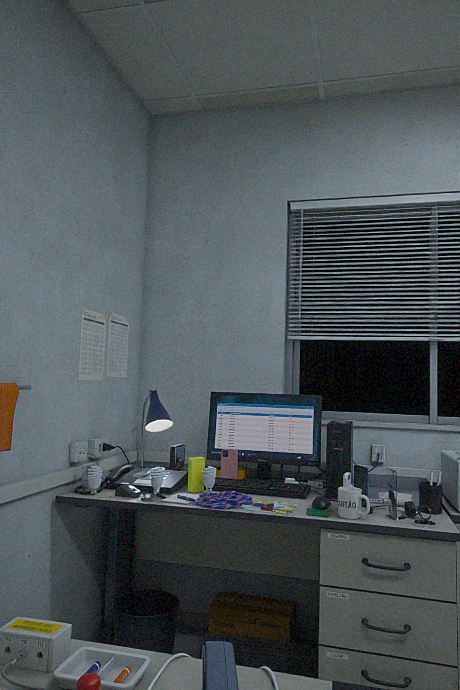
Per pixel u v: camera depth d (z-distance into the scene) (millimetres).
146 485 2050
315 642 2393
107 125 2348
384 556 1679
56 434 1982
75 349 2103
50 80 1922
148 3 2000
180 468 2350
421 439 2365
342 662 1683
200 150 2739
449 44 2185
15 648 791
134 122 2624
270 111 2666
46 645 780
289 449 2287
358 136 2549
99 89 2275
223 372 2609
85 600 2218
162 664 804
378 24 2077
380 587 1675
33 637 785
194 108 2730
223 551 2334
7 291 1698
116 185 2438
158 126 2808
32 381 1832
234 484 2132
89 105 2193
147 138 2783
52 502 1964
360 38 2159
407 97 2509
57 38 1965
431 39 2157
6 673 771
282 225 2601
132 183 2607
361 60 2299
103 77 2310
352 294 2520
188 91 2571
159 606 2197
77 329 2116
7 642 795
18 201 1748
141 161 2710
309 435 2284
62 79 1998
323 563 1721
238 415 2365
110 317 2391
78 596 2162
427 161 2462
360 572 1692
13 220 1723
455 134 2443
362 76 2413
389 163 2502
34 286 1836
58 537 2009
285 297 2604
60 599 2032
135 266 2652
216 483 2149
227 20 2078
